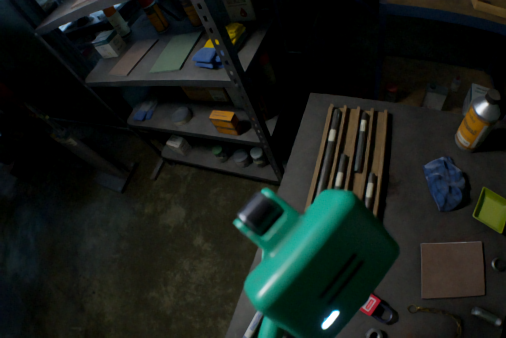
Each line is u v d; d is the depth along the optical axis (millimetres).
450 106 1290
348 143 663
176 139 1625
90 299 1538
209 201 1642
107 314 1455
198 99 1317
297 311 138
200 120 1258
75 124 2584
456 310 416
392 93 1367
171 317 1353
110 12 1069
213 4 574
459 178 515
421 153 597
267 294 137
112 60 1131
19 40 1146
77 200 2011
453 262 456
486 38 1619
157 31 1100
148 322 1369
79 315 1500
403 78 1469
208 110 1275
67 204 2030
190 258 1496
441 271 457
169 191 1767
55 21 740
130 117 1445
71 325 1476
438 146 591
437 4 812
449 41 1708
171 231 1617
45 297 1646
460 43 1669
